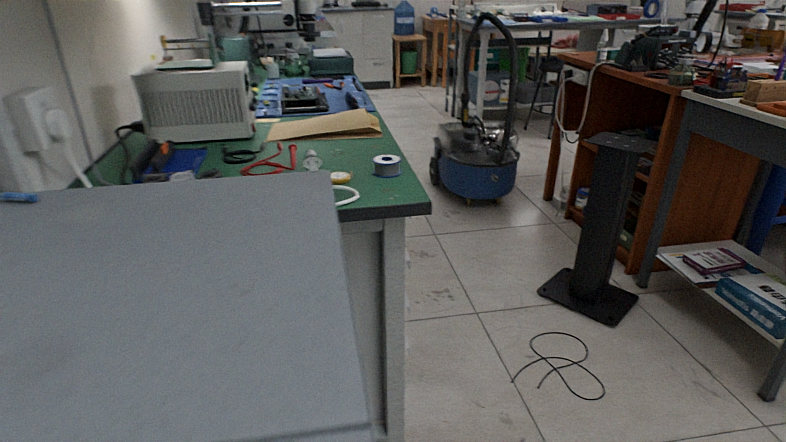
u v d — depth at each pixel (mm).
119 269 463
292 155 985
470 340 1609
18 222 557
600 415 1328
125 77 1229
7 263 476
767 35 2169
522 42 3891
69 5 966
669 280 1896
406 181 878
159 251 492
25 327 388
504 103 3681
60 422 304
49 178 836
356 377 333
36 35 837
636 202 2206
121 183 887
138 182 887
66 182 892
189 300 416
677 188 1773
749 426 1288
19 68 778
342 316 392
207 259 476
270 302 411
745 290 1457
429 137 3605
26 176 710
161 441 290
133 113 1262
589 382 1435
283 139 1115
